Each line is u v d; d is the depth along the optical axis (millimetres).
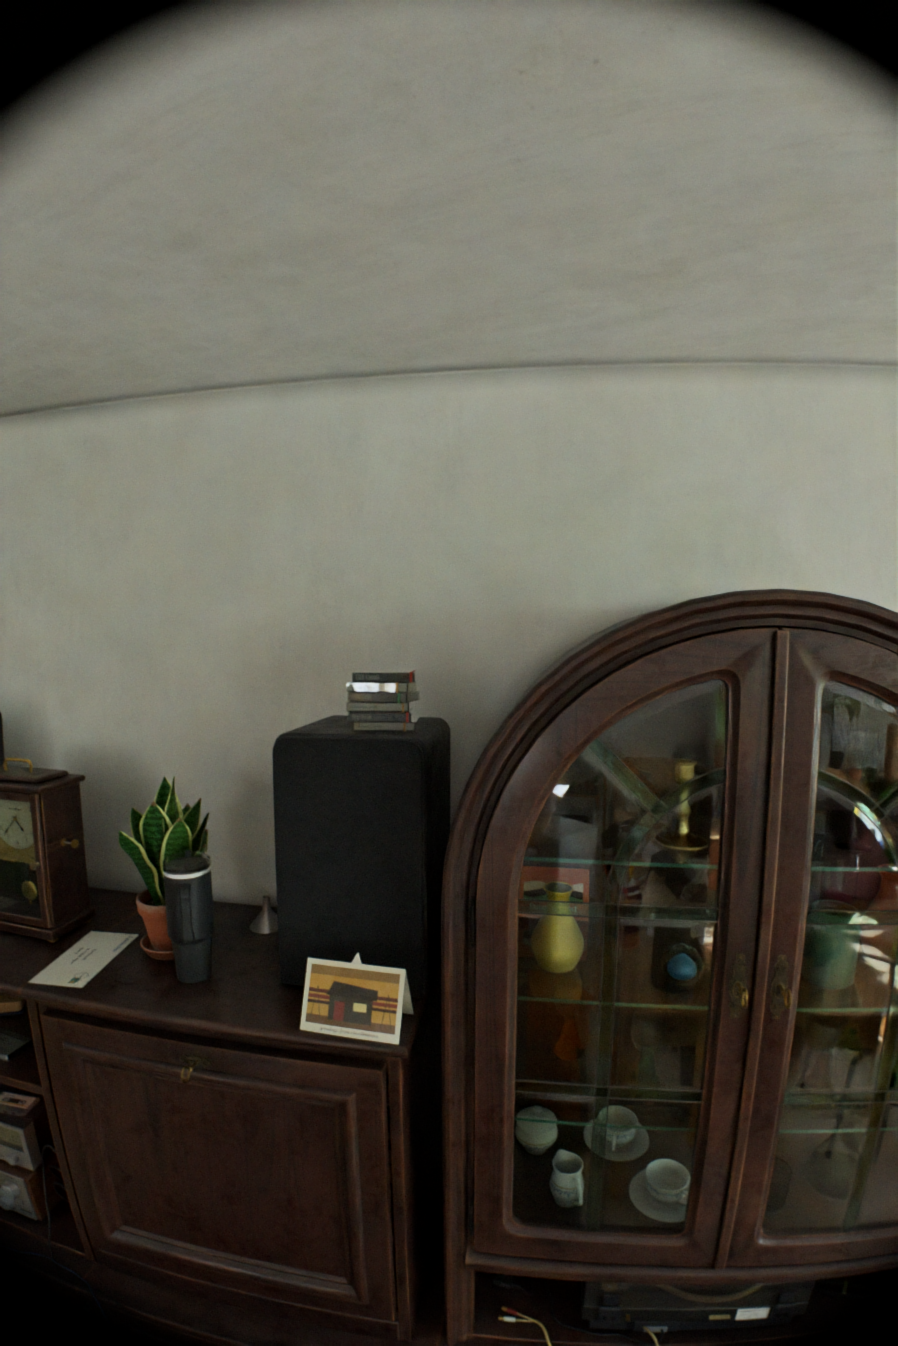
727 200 736
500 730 936
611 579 1309
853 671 862
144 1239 1087
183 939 1056
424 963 1089
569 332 1135
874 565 1234
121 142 611
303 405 1371
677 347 1183
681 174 693
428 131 634
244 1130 1033
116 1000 1040
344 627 1396
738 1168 929
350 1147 984
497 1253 1009
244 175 694
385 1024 971
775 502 1252
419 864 1060
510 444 1317
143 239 809
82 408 1447
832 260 848
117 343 1131
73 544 1476
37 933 1221
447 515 1346
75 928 1298
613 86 561
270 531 1403
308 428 1374
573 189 733
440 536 1351
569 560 1318
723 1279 949
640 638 909
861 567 1238
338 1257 1032
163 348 1167
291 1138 1021
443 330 1132
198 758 1469
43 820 1217
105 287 927
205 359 1230
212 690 1451
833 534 1241
